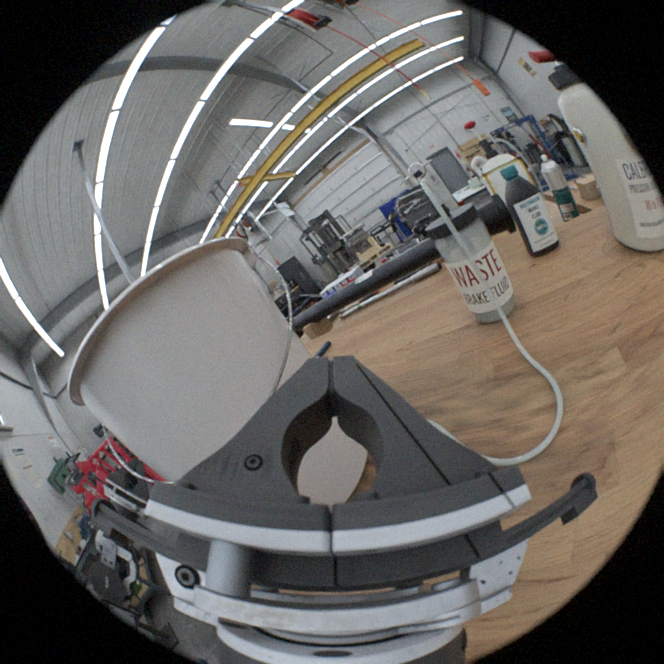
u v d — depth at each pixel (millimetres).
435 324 385
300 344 245
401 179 6738
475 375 237
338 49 2048
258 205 8159
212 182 4753
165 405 130
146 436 128
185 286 145
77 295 3099
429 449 56
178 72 1077
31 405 1372
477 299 273
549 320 201
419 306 486
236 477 51
